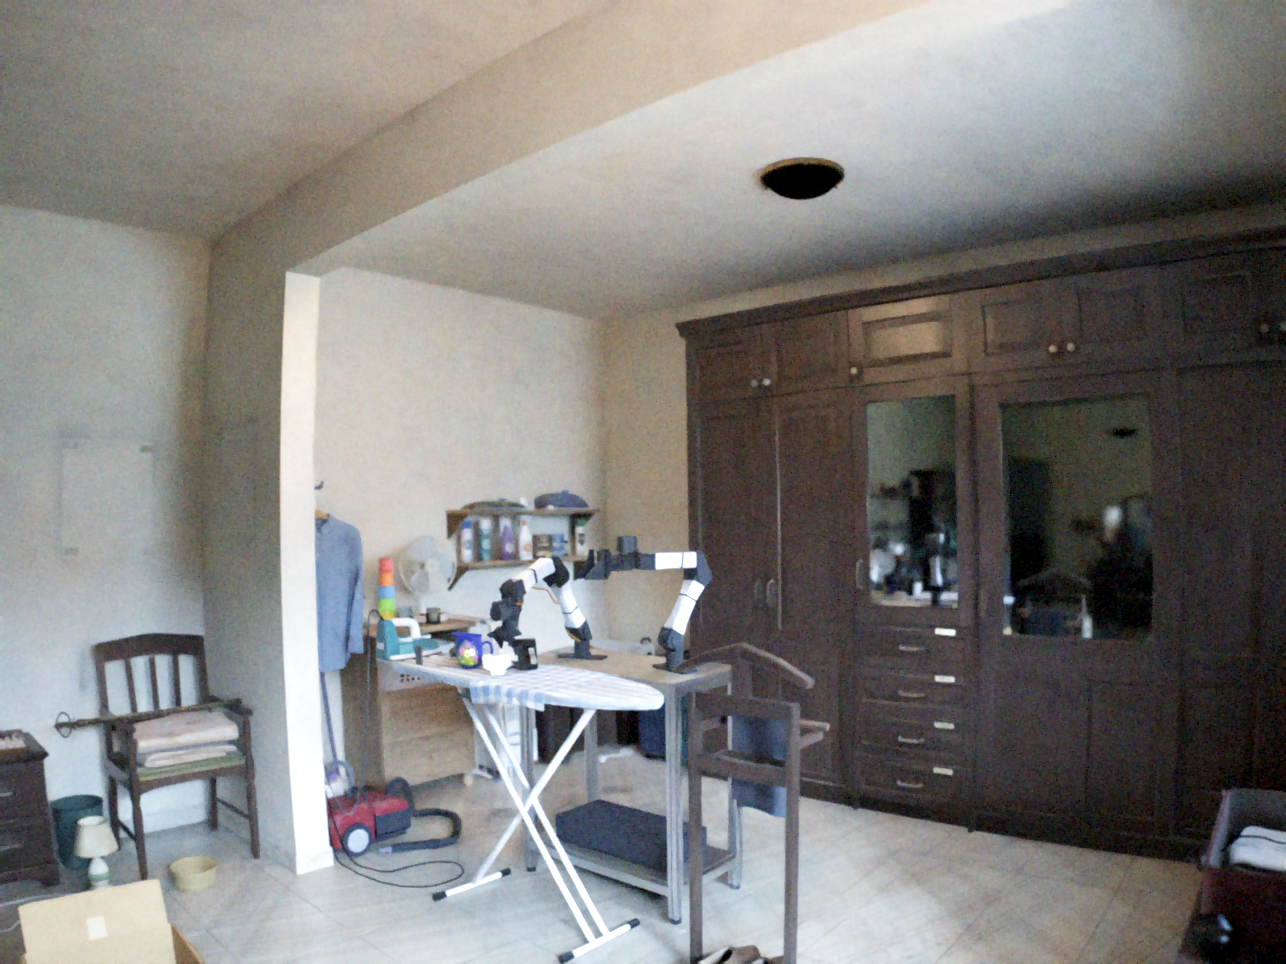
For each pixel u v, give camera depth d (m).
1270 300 2.839
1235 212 3.419
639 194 3.563
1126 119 2.682
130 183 3.058
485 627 5.119
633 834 3.107
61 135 2.564
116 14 1.926
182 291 3.735
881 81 2.546
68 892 2.787
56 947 1.875
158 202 3.291
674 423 5.562
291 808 3.211
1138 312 3.179
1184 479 3.101
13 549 3.138
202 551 3.799
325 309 4.336
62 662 3.277
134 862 3.148
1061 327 3.384
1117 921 2.622
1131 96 2.512
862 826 3.776
